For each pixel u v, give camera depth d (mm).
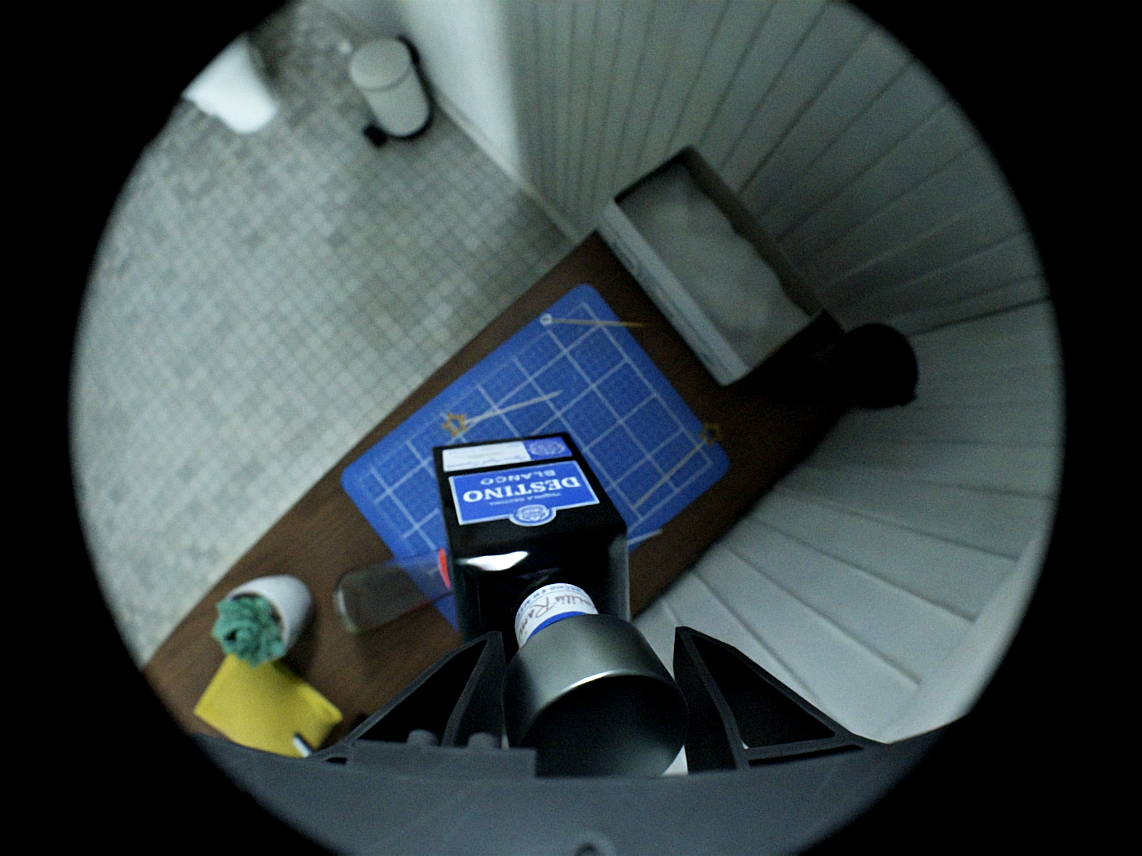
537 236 1331
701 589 447
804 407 492
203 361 1293
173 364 1290
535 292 489
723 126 539
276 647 398
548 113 869
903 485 332
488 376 481
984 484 261
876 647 237
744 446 489
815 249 574
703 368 491
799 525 407
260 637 392
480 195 1331
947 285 435
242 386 1294
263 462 1289
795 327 458
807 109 426
